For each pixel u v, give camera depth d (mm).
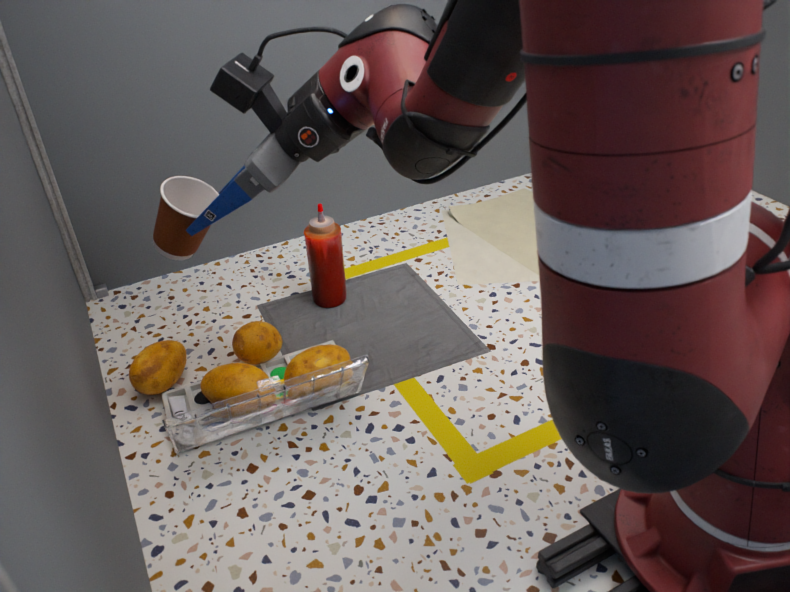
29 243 617
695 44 255
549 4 274
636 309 315
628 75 265
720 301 316
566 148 296
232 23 1039
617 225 297
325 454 835
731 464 546
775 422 515
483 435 851
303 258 1232
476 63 502
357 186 1303
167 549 729
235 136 1135
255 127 1143
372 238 1283
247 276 1188
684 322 315
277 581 692
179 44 1018
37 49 932
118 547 547
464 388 925
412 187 1367
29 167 878
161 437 870
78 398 609
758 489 538
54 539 328
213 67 1059
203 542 735
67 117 995
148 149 1077
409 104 568
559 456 817
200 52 1038
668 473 370
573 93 281
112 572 473
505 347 995
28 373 404
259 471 816
